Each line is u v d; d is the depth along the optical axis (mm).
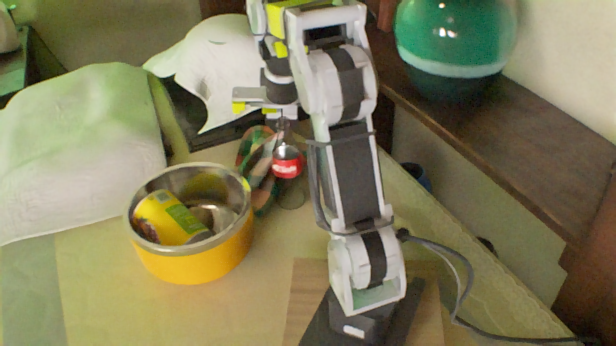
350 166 534
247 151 969
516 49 969
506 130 858
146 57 2284
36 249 795
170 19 2231
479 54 803
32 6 1895
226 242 684
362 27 508
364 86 489
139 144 937
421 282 681
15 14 1877
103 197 879
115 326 671
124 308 696
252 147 888
